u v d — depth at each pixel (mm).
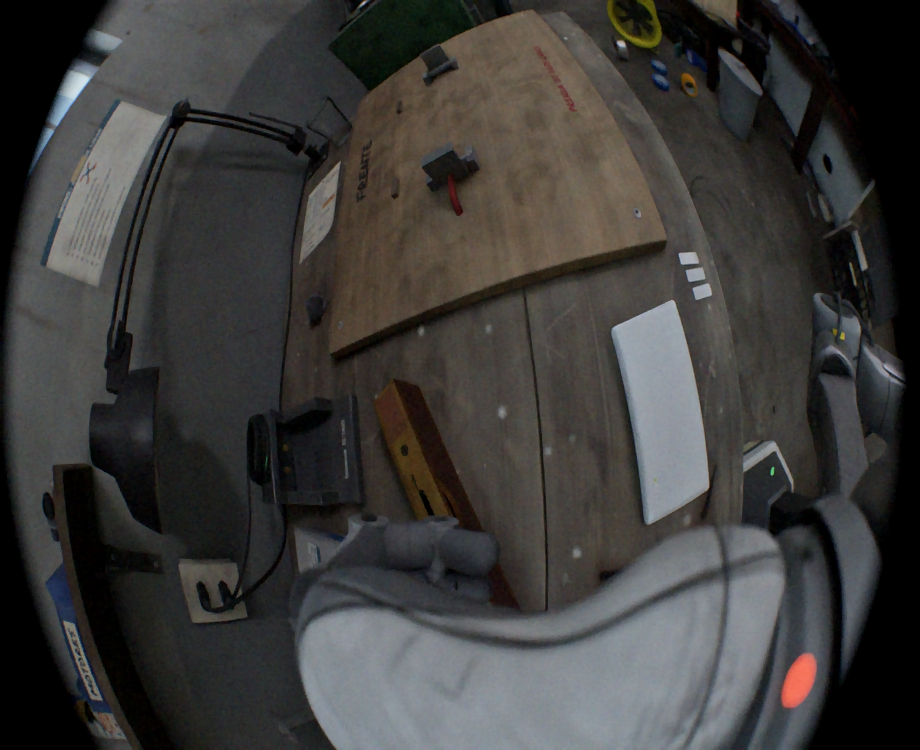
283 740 215
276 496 304
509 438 247
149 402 119
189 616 175
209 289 318
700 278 166
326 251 418
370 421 325
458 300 269
